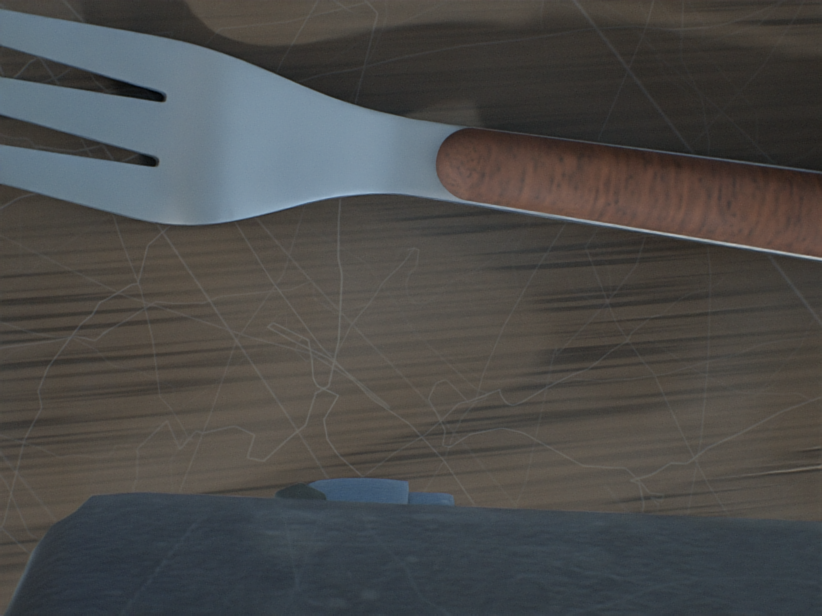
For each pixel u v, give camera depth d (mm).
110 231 316
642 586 71
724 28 338
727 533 75
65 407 314
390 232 325
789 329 339
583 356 332
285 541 73
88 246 315
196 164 317
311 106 316
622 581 71
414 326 326
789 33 341
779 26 340
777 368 339
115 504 76
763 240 324
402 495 165
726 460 336
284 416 321
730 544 74
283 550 72
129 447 316
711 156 337
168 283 318
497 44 330
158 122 314
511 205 316
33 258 313
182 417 318
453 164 312
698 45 337
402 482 168
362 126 314
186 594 69
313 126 316
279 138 317
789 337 339
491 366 328
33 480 312
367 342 324
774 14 340
